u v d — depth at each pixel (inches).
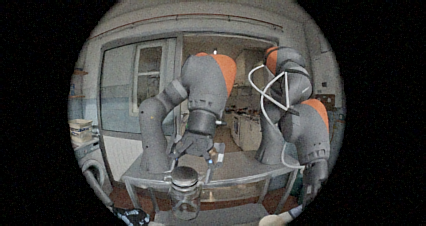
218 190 64.56
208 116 11.94
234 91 221.99
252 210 36.81
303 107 10.95
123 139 51.17
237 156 37.24
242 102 195.76
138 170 26.07
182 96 27.75
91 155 38.44
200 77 12.72
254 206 38.96
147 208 44.00
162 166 27.07
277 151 30.40
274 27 48.52
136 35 46.23
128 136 50.74
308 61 52.29
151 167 26.07
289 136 11.25
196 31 49.01
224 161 34.26
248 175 26.32
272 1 39.99
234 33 49.54
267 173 26.46
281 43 51.11
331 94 33.36
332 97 32.82
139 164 29.06
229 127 219.55
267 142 31.85
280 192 54.45
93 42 47.02
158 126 26.47
